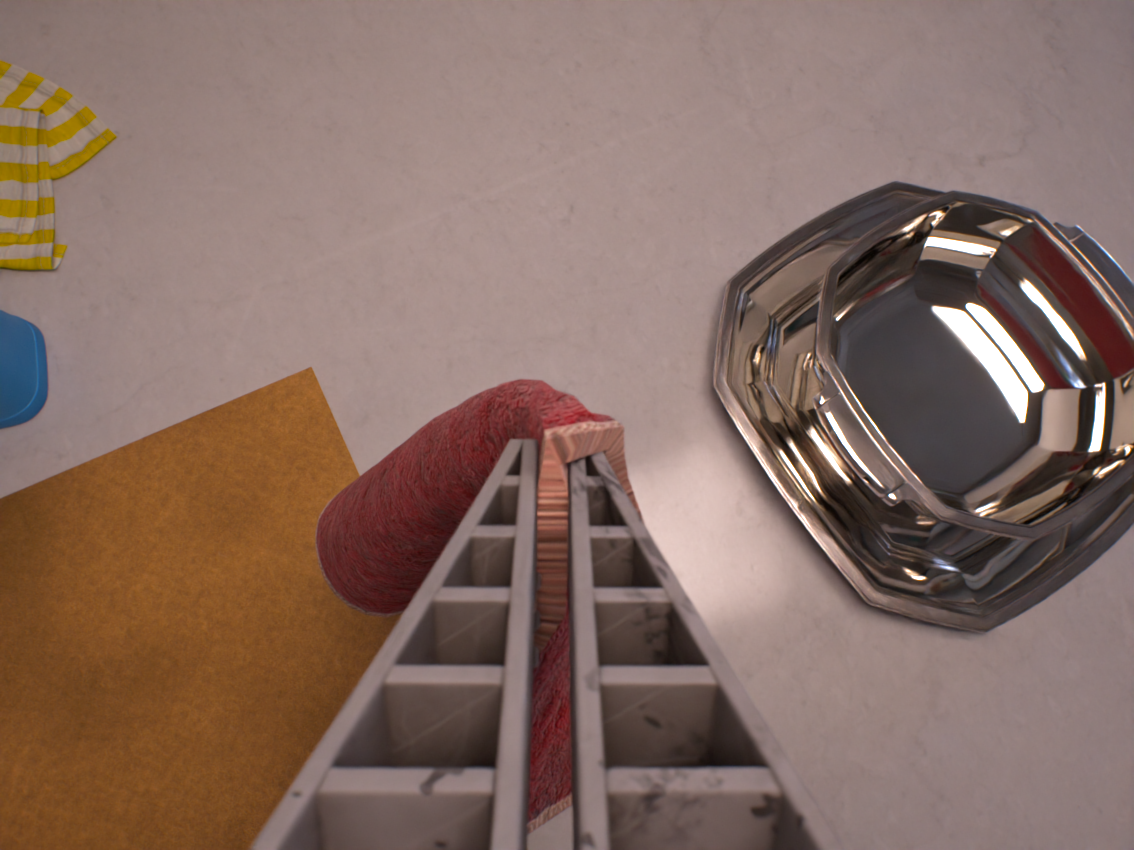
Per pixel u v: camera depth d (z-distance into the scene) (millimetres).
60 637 443
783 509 495
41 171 506
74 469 466
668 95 563
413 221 525
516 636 84
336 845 70
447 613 91
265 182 524
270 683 445
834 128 566
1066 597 494
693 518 489
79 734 432
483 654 93
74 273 500
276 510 469
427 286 514
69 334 490
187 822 425
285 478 474
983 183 564
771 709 465
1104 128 583
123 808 424
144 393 484
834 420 428
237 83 541
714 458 500
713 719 81
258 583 458
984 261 506
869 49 585
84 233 507
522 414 135
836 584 486
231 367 492
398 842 70
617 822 70
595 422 119
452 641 92
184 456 473
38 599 447
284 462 476
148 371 488
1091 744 473
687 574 481
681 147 553
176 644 447
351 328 504
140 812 424
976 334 514
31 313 491
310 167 529
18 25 540
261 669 447
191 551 460
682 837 71
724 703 78
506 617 91
